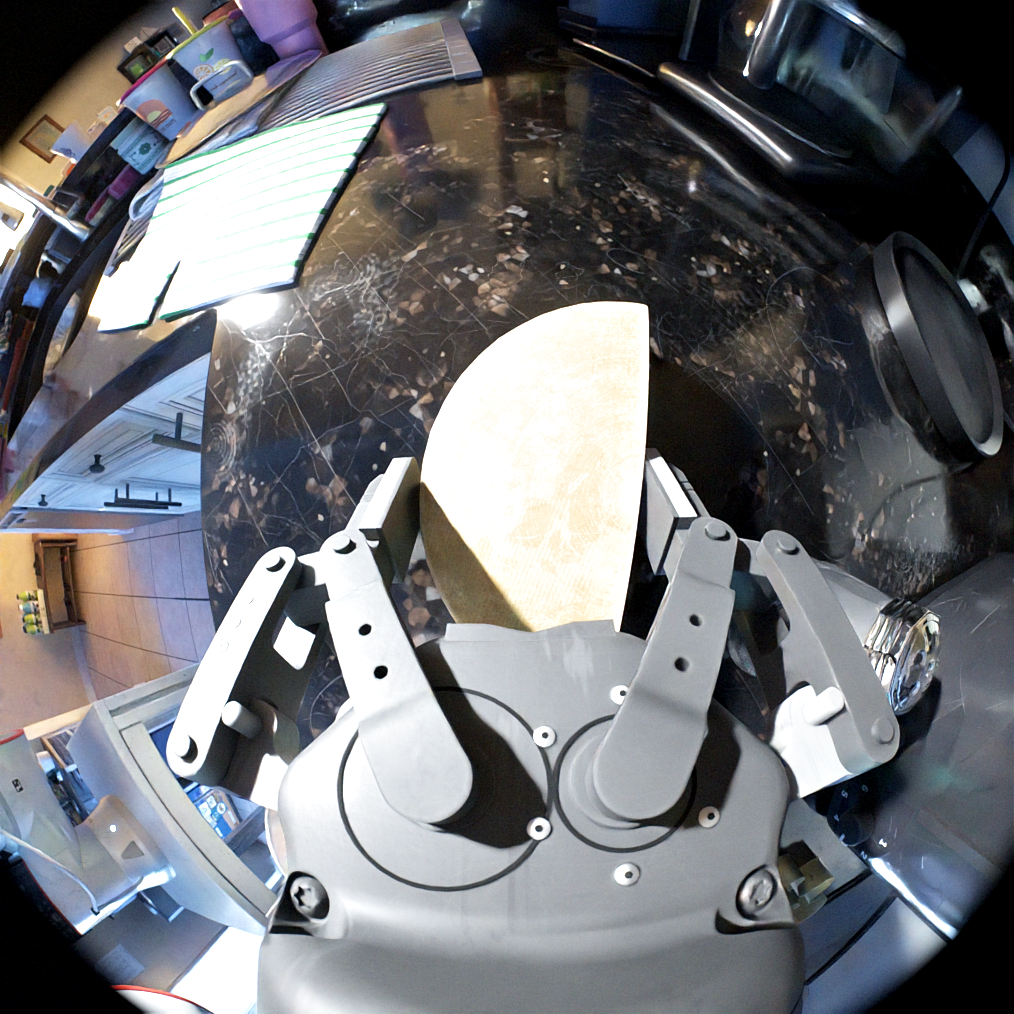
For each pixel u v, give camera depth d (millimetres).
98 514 651
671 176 132
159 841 155
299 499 140
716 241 129
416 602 134
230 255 149
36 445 190
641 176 134
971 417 93
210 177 160
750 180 128
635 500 99
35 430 193
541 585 101
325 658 136
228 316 151
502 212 138
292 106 165
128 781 159
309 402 142
